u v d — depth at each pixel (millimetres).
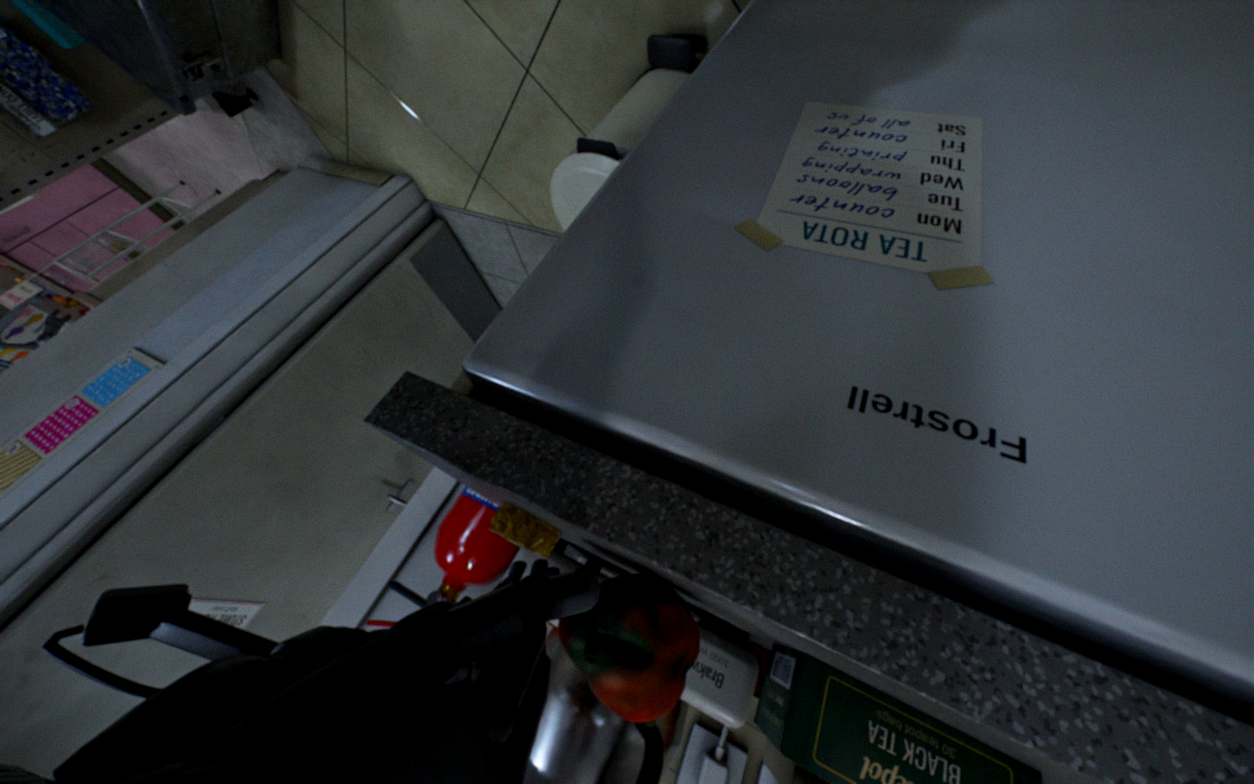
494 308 2000
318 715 83
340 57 1158
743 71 424
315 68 1235
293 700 85
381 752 82
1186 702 144
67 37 1131
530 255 1558
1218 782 133
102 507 1006
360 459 1580
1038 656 154
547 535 282
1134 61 367
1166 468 185
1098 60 374
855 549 209
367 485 1644
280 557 1411
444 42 981
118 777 106
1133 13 415
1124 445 192
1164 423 196
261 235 1385
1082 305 235
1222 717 141
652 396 228
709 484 225
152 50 941
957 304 243
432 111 1176
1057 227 269
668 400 226
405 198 1472
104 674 143
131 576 1071
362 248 1390
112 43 988
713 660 322
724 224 300
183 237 1633
